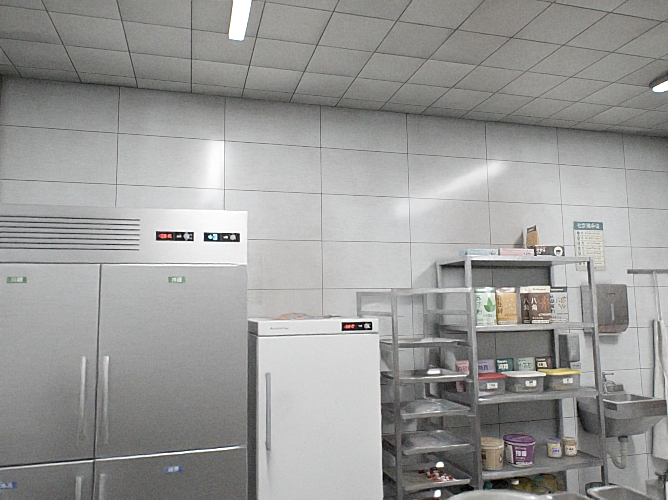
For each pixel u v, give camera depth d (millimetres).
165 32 2399
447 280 3415
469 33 2450
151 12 2235
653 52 2666
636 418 3283
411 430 3236
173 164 3012
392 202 3367
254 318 2951
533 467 3008
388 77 2913
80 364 2083
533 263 3354
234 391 2236
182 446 2155
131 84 2953
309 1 2172
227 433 2209
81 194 2858
